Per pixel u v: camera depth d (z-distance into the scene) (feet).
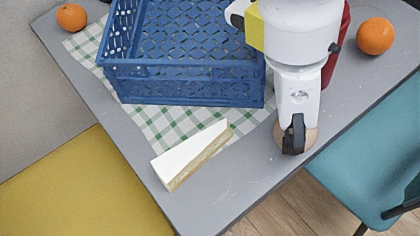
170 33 2.435
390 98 3.003
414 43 2.207
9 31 2.665
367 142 2.866
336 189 2.799
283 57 1.335
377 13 2.334
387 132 2.879
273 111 2.130
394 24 2.283
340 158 2.845
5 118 3.171
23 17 2.659
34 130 3.477
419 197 1.951
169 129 2.161
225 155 2.051
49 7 2.732
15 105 3.144
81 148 3.172
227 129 1.977
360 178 2.758
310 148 2.006
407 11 2.312
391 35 2.047
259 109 2.142
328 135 2.025
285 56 1.327
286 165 1.982
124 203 2.909
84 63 2.454
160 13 2.522
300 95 1.474
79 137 3.235
